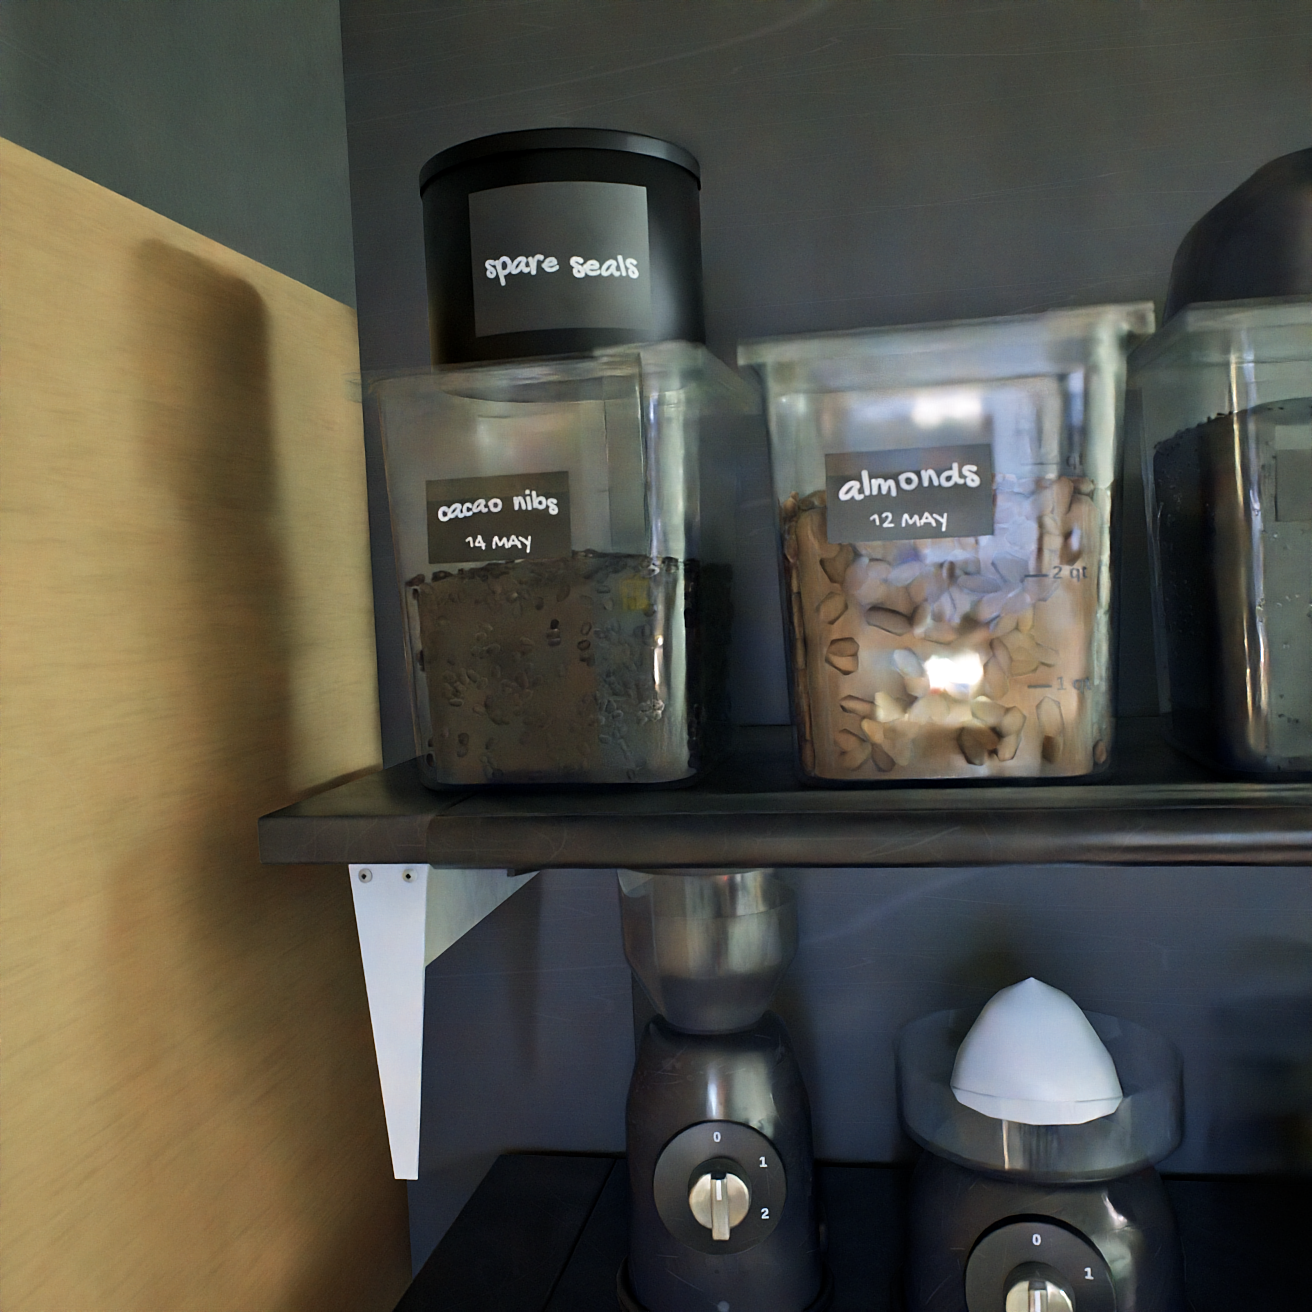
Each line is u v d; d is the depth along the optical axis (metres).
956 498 0.593
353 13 0.949
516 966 0.973
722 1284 0.693
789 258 0.902
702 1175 0.676
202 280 0.747
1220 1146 0.887
